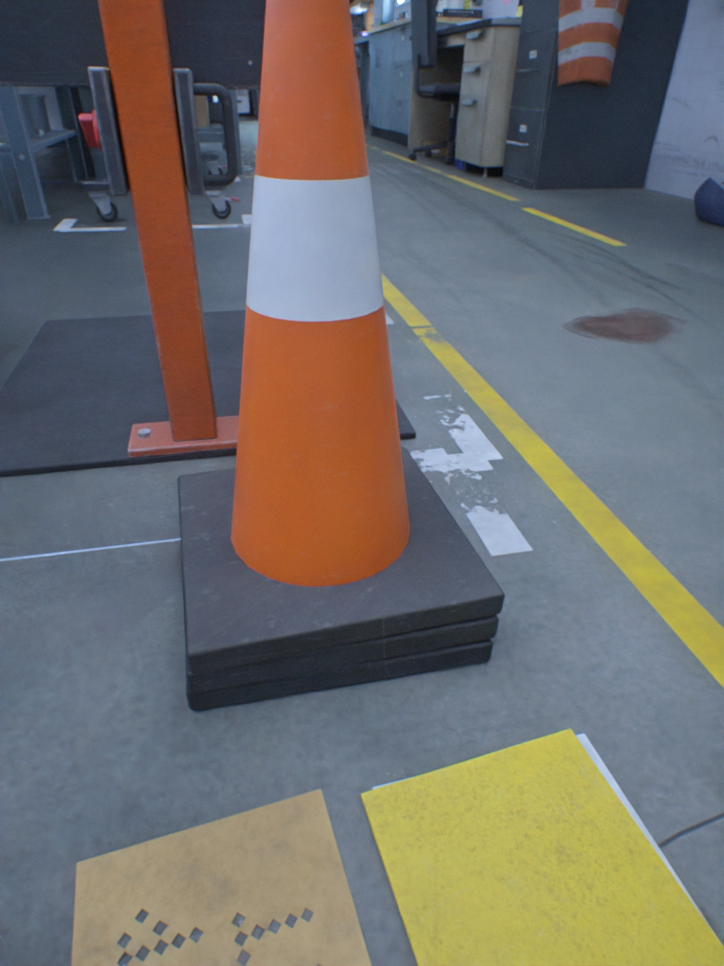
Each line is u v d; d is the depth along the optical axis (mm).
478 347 1254
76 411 960
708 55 2817
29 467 820
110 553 691
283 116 394
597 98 3028
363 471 504
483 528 739
